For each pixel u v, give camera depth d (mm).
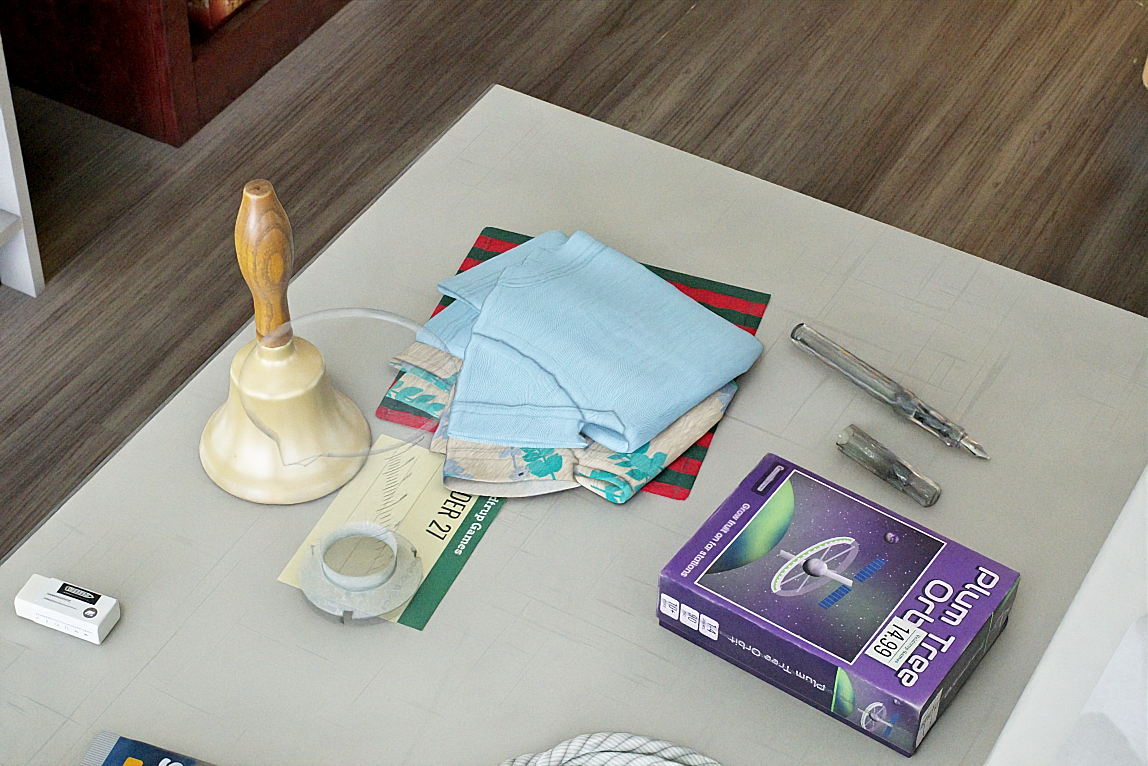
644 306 1145
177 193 2676
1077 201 2707
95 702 983
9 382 2432
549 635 1017
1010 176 2739
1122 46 2947
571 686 996
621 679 999
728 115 2815
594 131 1291
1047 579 1049
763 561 1005
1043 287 1201
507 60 2889
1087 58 2925
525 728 978
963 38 2951
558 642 1014
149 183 2688
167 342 2485
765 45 2928
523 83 2854
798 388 1139
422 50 2901
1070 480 1096
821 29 2958
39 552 1046
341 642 1011
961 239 2649
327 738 972
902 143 2782
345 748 968
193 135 2753
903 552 1010
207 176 2701
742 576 998
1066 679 734
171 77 2666
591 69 2880
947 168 2747
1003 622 1014
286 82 2843
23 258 2498
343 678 996
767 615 982
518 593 1035
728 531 1018
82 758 961
